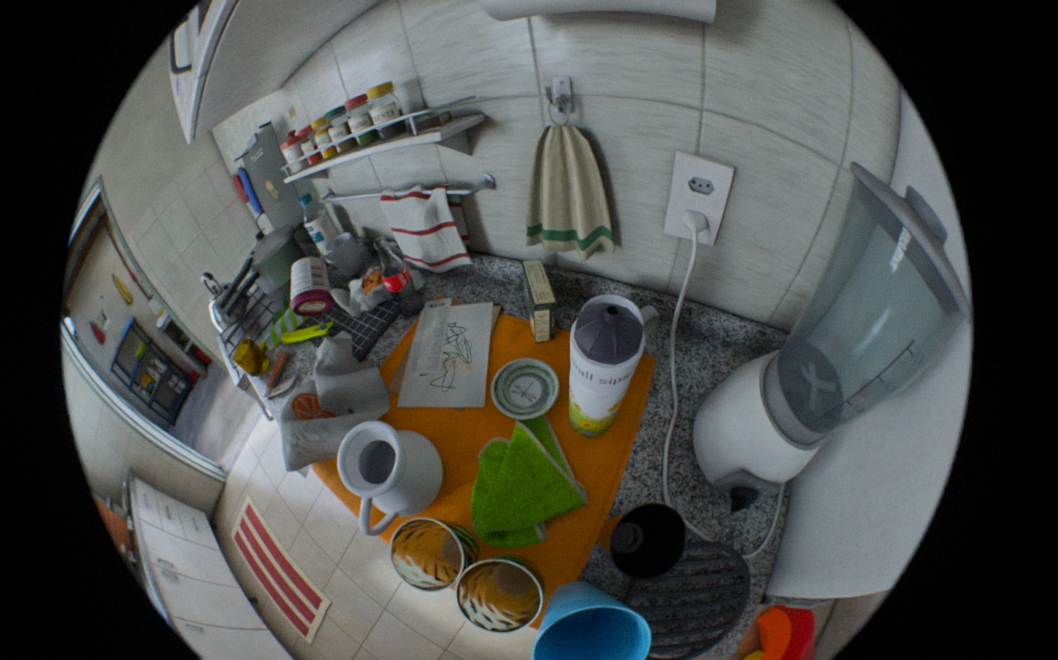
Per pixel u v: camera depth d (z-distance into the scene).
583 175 0.324
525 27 0.204
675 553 0.175
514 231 0.488
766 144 0.186
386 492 0.273
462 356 0.465
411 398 0.426
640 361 0.414
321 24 0.167
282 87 0.353
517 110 0.308
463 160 0.410
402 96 0.339
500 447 0.361
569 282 0.496
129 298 0.823
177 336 1.544
